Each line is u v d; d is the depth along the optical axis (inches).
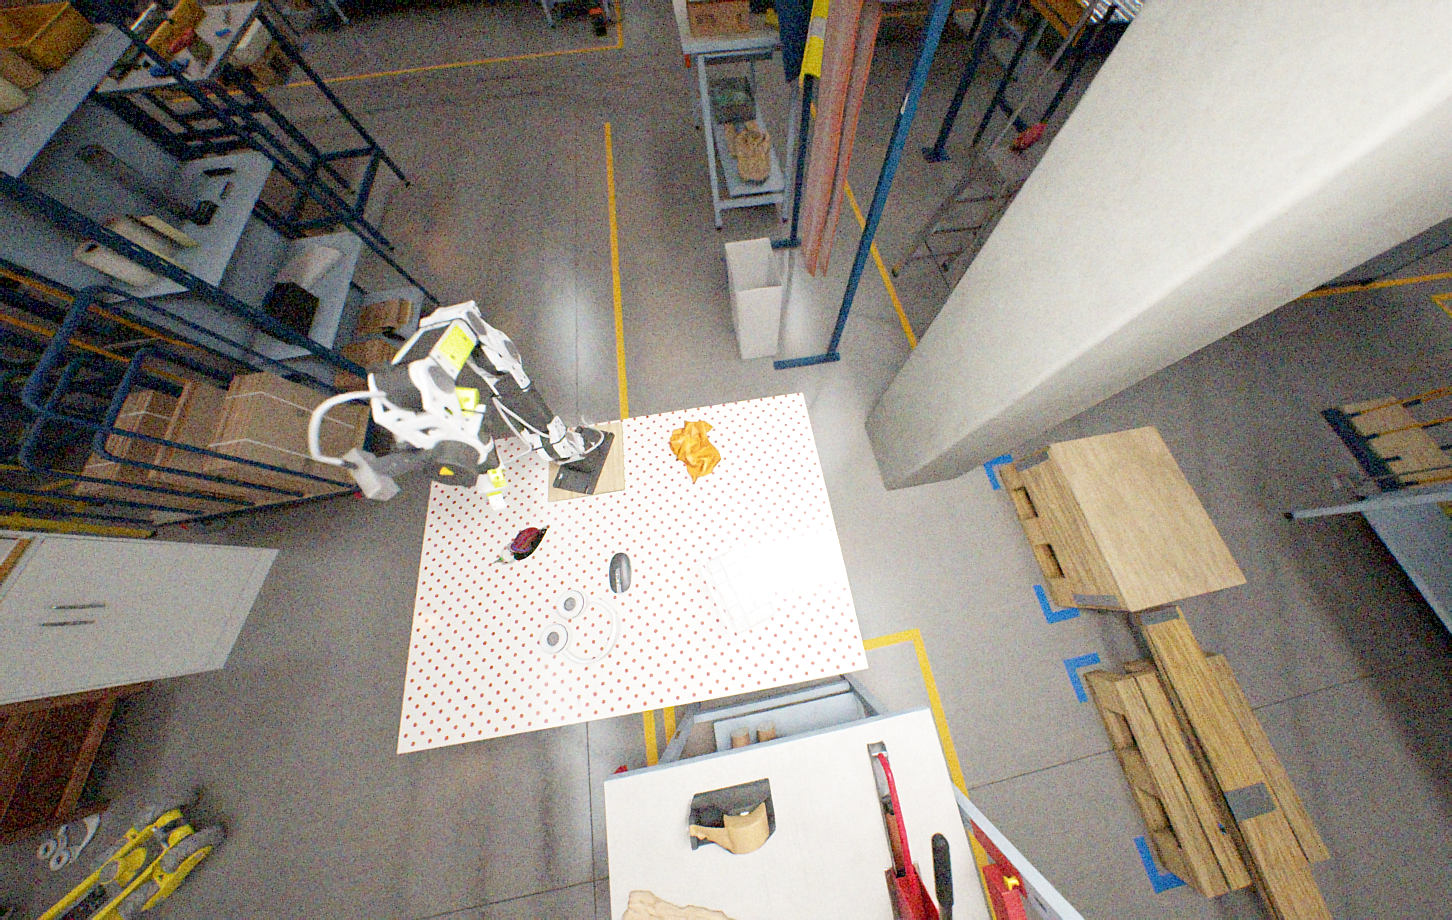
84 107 43.00
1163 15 17.87
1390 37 12.18
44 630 41.60
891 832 28.06
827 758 30.36
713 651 30.68
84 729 49.80
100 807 50.01
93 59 36.87
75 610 43.62
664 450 36.85
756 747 30.87
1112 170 21.59
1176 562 50.40
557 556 33.23
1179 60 17.65
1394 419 71.76
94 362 45.17
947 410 43.74
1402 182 15.15
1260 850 43.96
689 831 26.29
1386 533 57.94
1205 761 48.27
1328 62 13.51
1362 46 12.74
